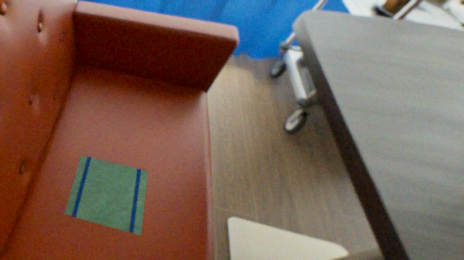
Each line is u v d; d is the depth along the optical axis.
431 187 0.418
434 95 0.538
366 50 0.623
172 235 0.677
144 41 0.942
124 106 0.935
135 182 0.760
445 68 0.589
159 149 0.833
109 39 0.973
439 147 0.464
